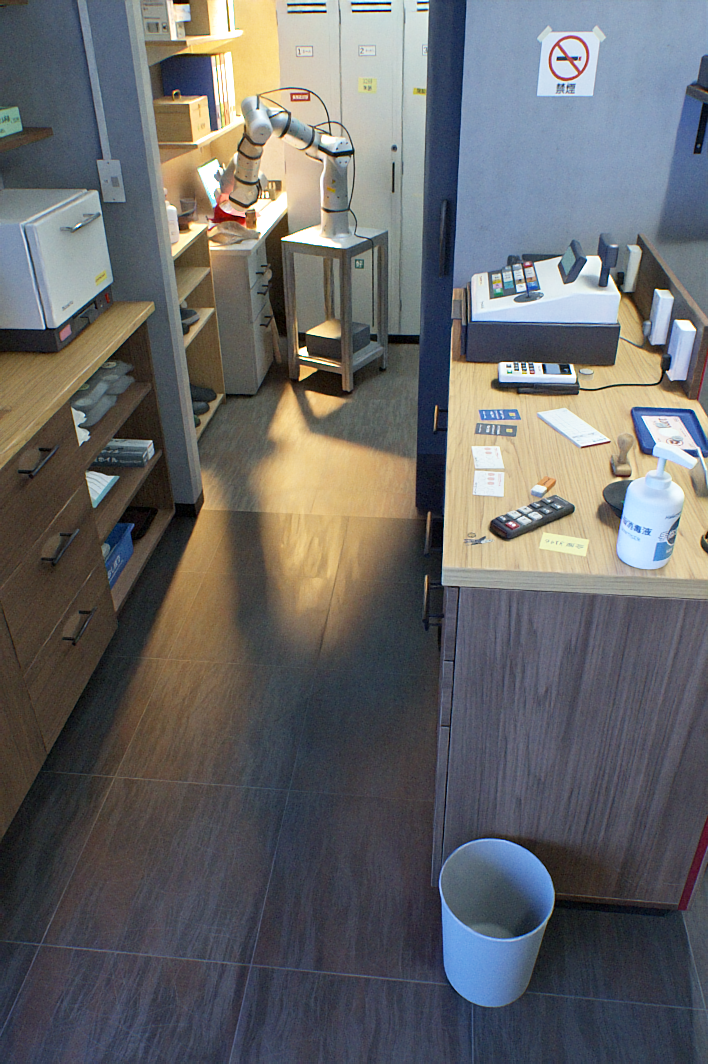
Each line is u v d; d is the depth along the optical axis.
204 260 3.697
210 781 2.116
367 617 2.663
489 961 1.532
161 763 2.168
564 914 1.798
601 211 2.449
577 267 1.986
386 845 1.950
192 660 2.503
